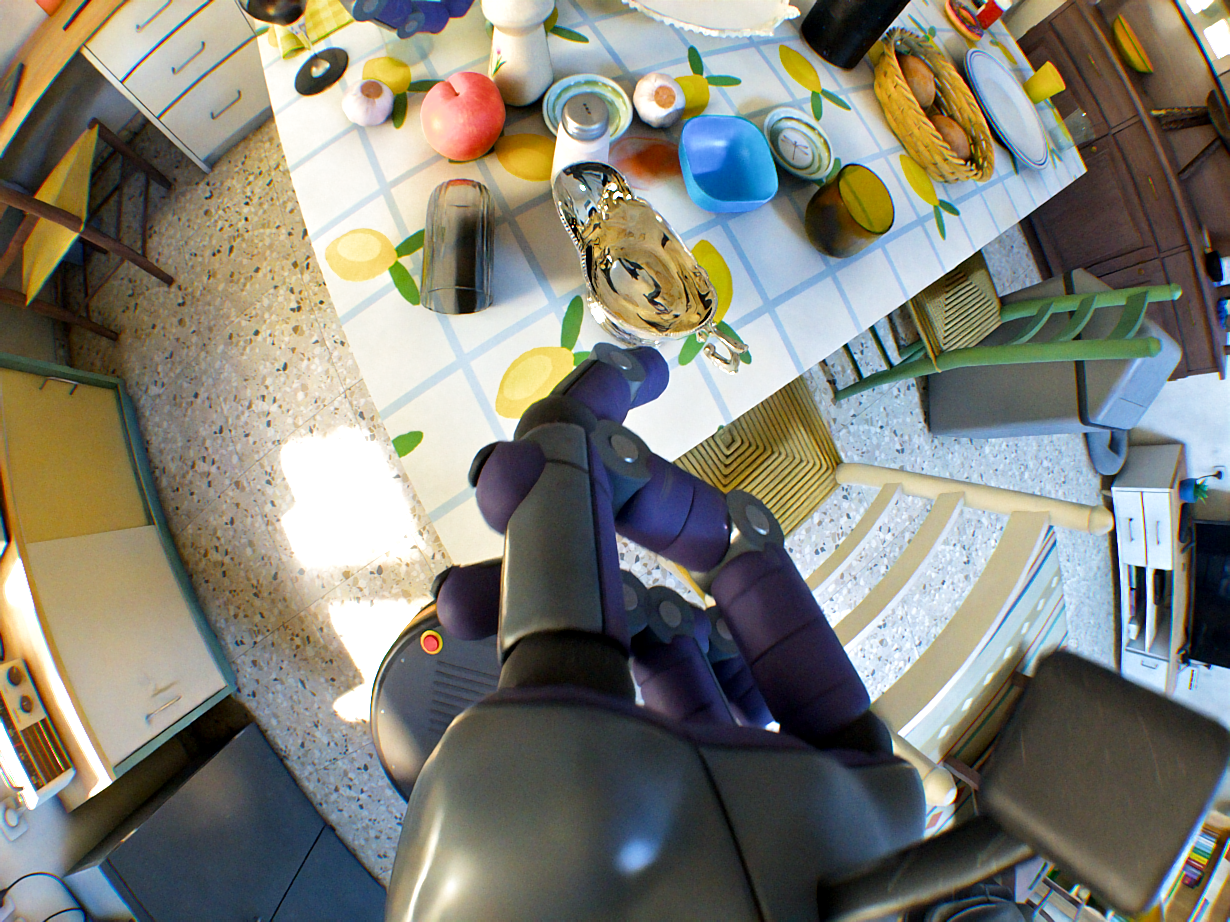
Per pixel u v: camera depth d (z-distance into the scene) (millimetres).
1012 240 1506
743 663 145
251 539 1007
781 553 112
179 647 779
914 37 441
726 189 439
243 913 506
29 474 433
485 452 91
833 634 100
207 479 980
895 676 1339
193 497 969
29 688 310
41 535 439
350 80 375
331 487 1056
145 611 708
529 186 411
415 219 392
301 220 1036
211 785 665
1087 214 1129
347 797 1032
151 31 417
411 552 1092
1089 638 1627
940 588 1375
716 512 112
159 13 388
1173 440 1273
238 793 734
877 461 1324
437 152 372
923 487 589
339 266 378
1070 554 1559
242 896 538
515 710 53
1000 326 1024
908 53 505
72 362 839
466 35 398
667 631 136
